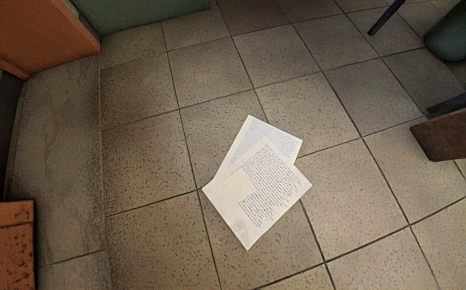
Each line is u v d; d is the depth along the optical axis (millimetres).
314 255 390
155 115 527
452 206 417
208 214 426
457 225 400
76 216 427
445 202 421
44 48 529
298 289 368
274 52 604
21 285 321
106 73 586
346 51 603
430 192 431
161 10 632
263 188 444
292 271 381
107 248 406
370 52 601
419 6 701
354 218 415
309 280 373
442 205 419
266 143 486
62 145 496
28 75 588
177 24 664
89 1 526
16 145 504
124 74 582
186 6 647
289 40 623
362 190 438
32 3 406
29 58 540
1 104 500
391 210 419
